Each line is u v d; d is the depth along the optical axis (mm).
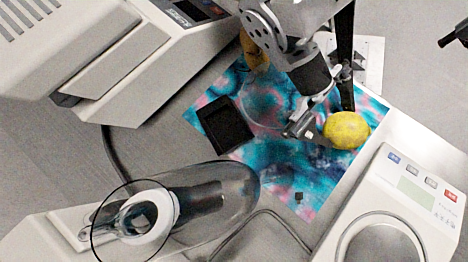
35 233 219
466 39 182
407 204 270
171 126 357
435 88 1251
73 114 364
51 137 353
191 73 365
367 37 805
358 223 263
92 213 254
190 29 319
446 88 1250
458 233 263
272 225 315
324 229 313
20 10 225
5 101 371
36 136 354
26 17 221
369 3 1423
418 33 1356
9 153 368
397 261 240
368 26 1373
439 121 1195
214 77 382
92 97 272
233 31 382
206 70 386
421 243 256
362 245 245
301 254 304
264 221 316
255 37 173
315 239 309
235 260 302
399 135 351
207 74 384
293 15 113
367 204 269
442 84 1257
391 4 1420
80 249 224
